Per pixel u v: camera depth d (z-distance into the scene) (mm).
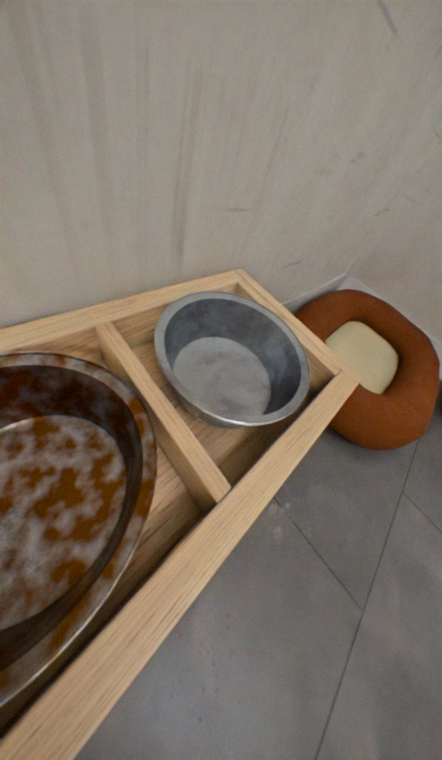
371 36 320
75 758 266
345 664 382
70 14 150
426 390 706
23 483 205
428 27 384
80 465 226
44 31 148
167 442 229
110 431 245
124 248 280
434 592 489
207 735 302
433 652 428
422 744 355
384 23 320
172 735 294
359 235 876
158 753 284
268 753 308
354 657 390
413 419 585
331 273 959
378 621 430
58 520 198
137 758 278
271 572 424
